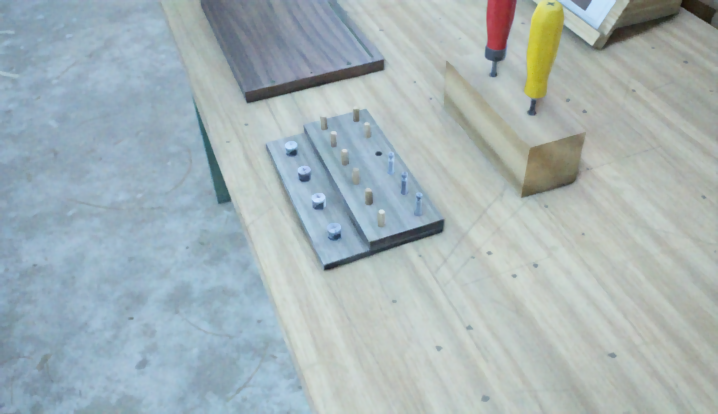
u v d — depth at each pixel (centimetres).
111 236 182.2
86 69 245.9
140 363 152.1
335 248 68.2
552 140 70.1
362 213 70.1
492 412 55.3
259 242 70.2
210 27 104.6
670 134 81.7
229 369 150.3
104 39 261.9
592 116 84.8
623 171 76.9
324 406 56.1
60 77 242.4
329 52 94.6
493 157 77.6
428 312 63.0
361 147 78.3
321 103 88.6
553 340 60.3
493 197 74.3
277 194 75.7
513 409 55.4
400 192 72.8
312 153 79.6
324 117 79.8
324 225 70.7
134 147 210.9
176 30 104.2
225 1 107.0
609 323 61.5
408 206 70.7
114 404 144.7
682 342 59.7
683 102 86.5
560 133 71.0
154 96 231.6
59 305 165.1
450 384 57.3
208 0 107.4
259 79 89.9
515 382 57.3
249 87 88.6
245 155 81.0
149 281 170.0
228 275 170.8
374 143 78.7
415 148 81.1
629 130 82.5
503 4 72.4
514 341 60.3
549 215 72.0
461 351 59.7
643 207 72.5
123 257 176.4
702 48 96.0
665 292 63.9
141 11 278.3
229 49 96.0
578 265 66.7
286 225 72.0
